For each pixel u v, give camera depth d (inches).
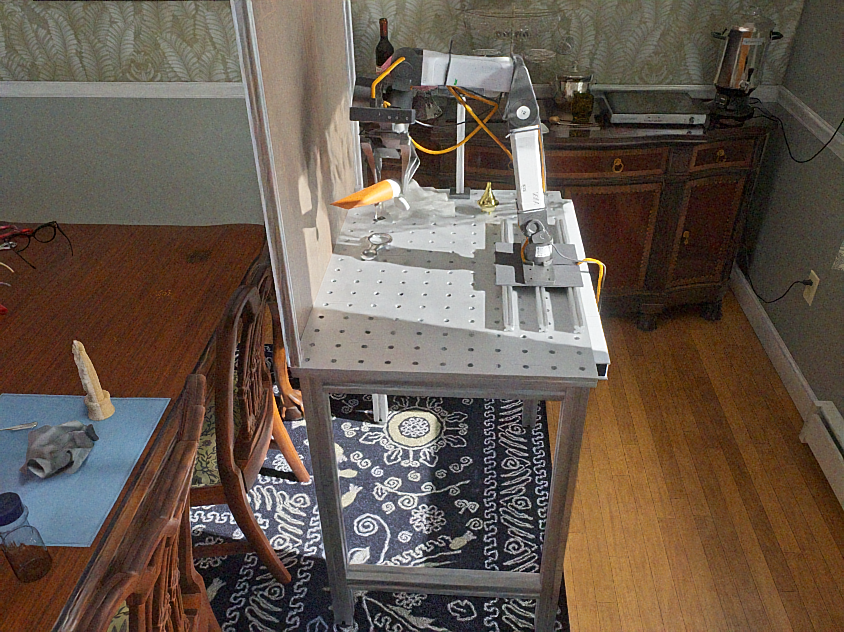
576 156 101.48
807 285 101.43
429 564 81.50
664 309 124.90
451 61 54.73
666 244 110.30
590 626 75.07
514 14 102.50
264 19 45.85
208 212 131.23
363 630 74.82
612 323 121.53
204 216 131.76
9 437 56.11
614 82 113.33
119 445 55.24
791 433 98.74
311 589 78.99
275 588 79.16
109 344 66.42
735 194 108.77
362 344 57.30
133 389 60.92
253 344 69.95
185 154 125.05
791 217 107.55
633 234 109.20
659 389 106.93
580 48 110.76
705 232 111.90
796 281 100.26
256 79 42.54
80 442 53.71
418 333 58.72
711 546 83.28
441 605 77.13
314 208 61.55
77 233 85.40
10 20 114.01
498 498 89.49
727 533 84.79
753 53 99.77
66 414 58.31
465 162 105.18
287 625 75.41
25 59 117.40
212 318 69.81
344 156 74.80
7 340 67.18
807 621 75.21
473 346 56.88
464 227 74.23
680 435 98.70
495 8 108.29
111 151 125.64
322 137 63.95
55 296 73.59
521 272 64.39
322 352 56.48
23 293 74.16
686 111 101.86
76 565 46.15
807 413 99.76
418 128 103.37
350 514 87.69
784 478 91.89
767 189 116.60
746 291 123.02
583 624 75.27
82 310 71.32
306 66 57.32
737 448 96.47
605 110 103.79
